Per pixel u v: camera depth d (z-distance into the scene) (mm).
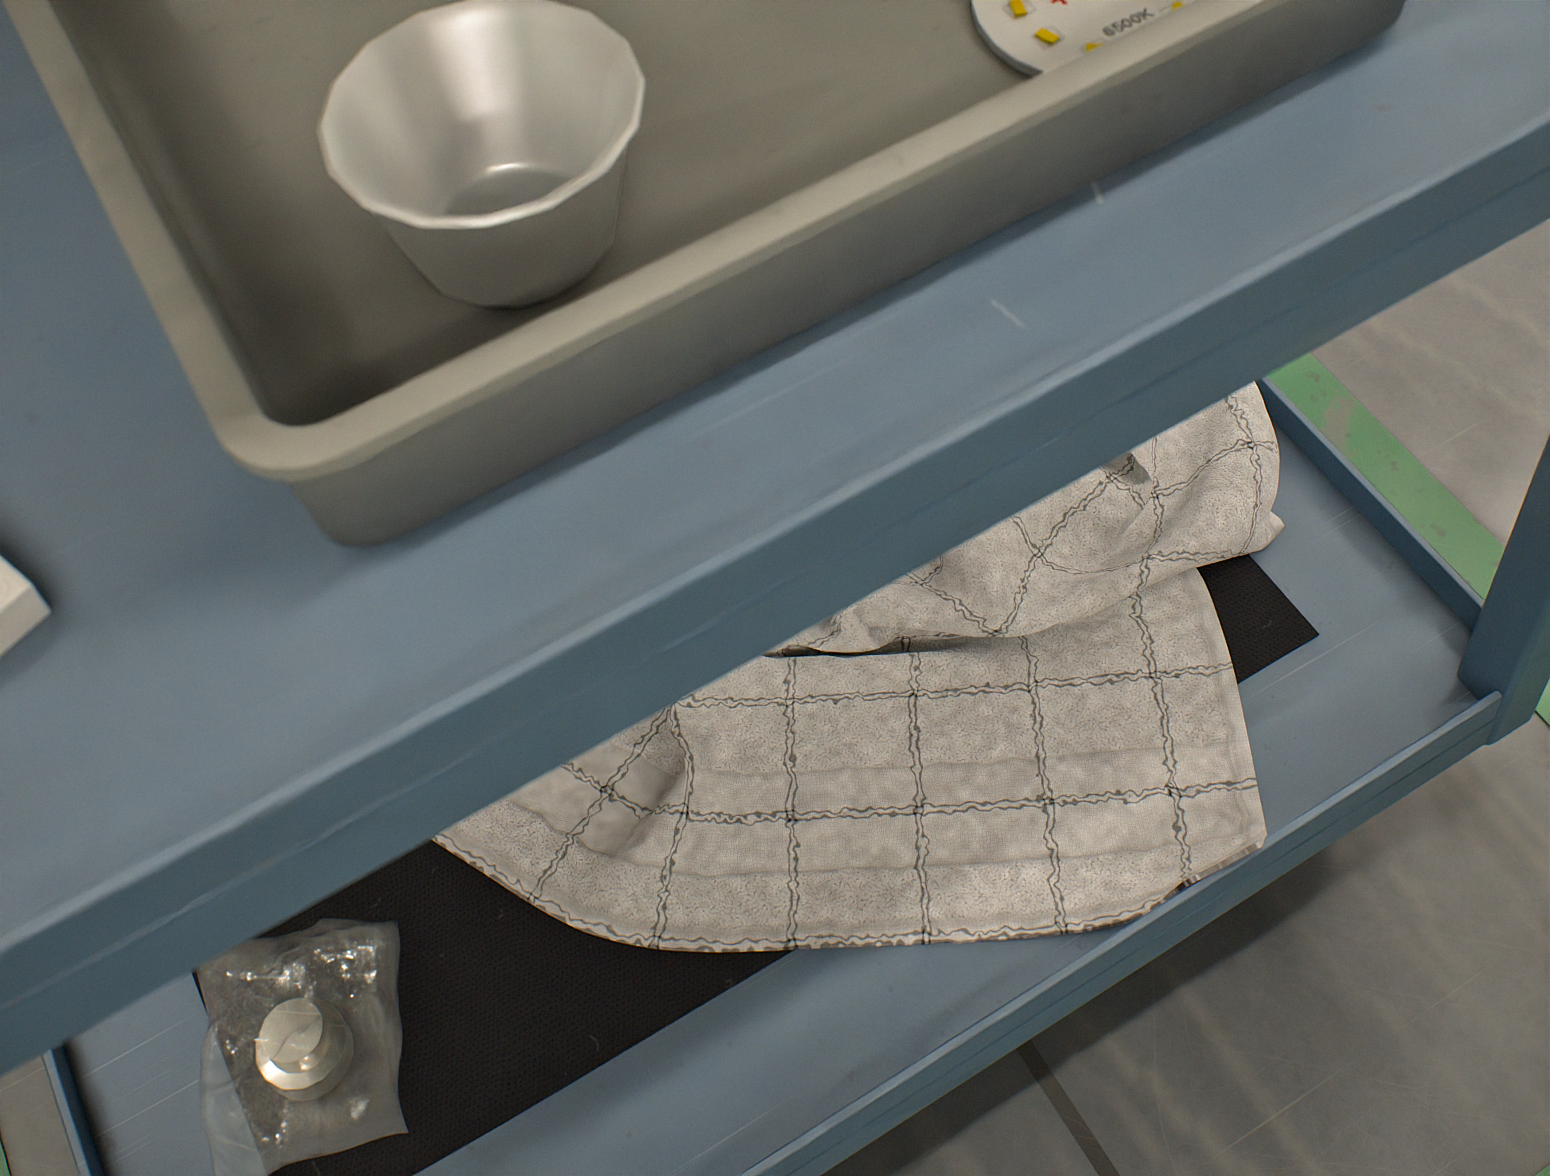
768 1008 692
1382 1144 784
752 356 431
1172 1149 788
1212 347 425
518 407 392
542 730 383
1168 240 447
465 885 728
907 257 433
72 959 349
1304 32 458
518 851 733
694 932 708
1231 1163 783
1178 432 825
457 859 735
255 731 381
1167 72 437
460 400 369
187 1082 689
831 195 396
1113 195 458
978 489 411
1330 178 456
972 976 695
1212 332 420
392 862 736
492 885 728
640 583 397
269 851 360
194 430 430
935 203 423
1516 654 712
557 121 456
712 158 469
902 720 758
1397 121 467
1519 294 1061
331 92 427
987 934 702
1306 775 736
